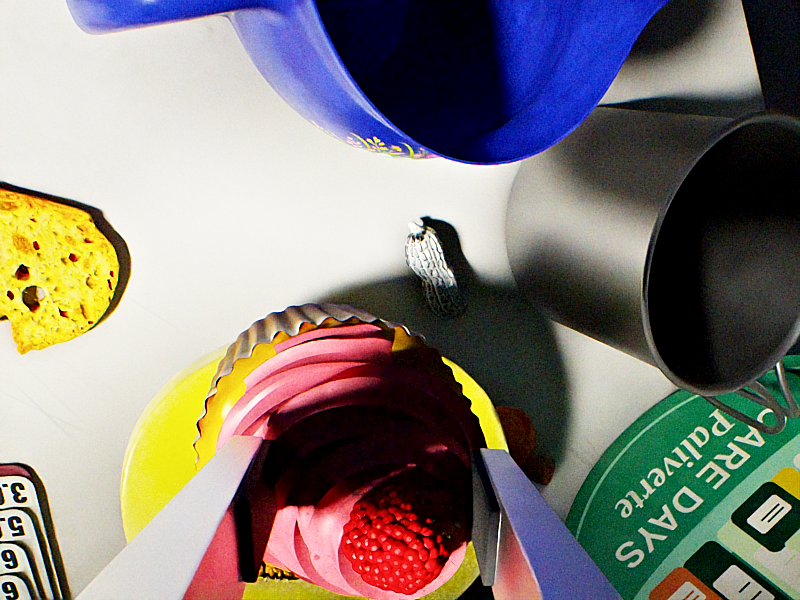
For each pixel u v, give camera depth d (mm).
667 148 270
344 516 144
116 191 263
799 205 312
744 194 334
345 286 320
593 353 407
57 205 253
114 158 258
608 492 433
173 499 111
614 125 301
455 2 270
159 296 286
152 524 102
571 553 109
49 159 250
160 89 256
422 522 136
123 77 249
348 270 318
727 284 355
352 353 151
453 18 273
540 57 243
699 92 362
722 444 423
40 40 234
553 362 396
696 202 362
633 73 340
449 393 159
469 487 153
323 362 148
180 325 295
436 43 278
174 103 259
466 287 349
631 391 434
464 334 361
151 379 299
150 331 290
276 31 197
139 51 248
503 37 260
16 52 233
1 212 246
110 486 311
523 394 396
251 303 304
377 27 276
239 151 276
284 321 165
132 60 248
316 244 306
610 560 416
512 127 223
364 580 142
